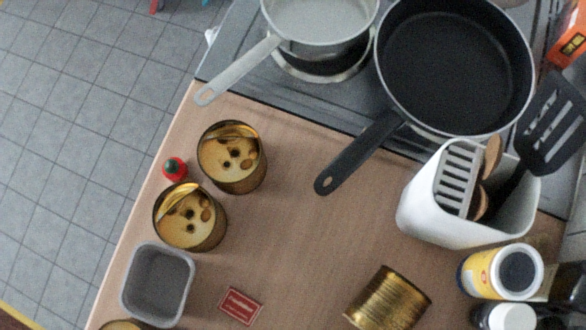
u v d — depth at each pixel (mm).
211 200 597
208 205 604
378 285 581
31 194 1594
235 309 626
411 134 694
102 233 1560
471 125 675
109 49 1728
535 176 440
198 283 650
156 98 1674
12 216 1574
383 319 556
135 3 1776
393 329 556
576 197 664
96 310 640
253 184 654
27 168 1618
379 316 558
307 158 691
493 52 703
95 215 1575
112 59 1717
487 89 688
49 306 1496
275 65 724
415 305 564
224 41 732
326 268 654
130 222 671
